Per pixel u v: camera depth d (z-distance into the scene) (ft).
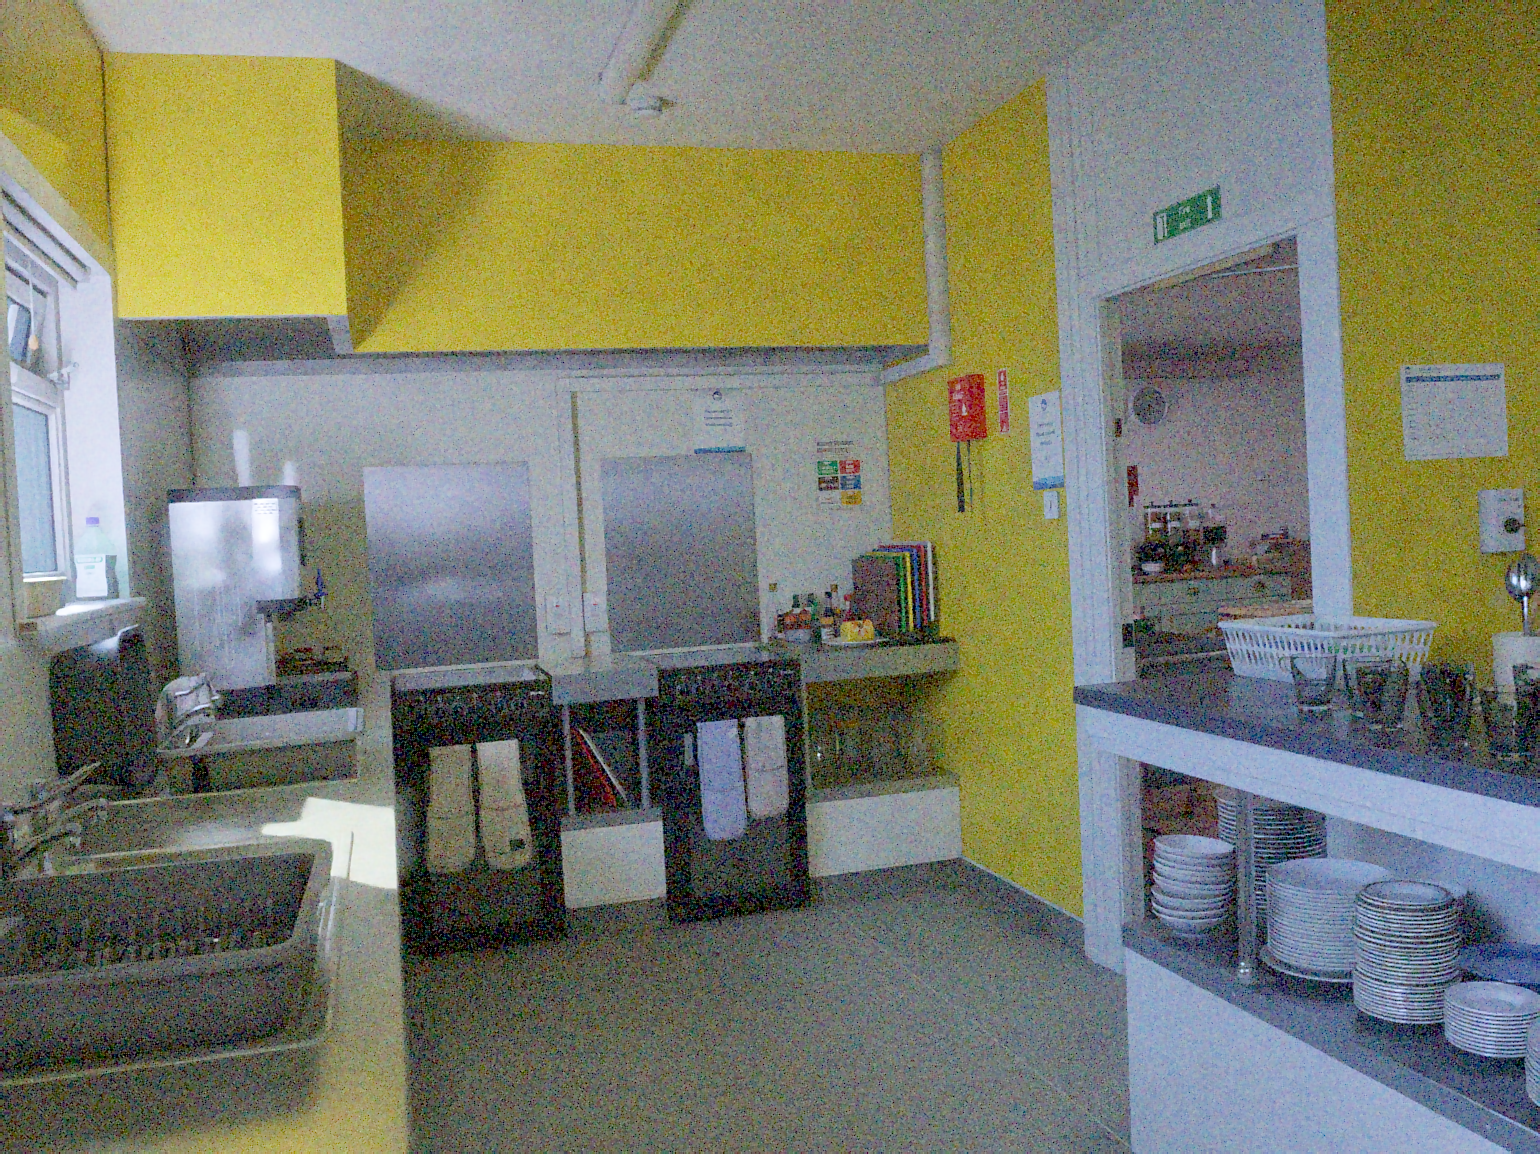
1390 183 9.364
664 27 10.692
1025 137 13.553
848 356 17.557
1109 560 12.488
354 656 15.848
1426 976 6.969
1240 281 22.088
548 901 14.552
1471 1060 6.511
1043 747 14.003
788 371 17.339
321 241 11.574
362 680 15.003
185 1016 4.011
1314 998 7.493
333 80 11.574
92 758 8.282
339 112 12.884
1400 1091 6.533
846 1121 9.860
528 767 15.617
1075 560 13.009
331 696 12.596
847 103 13.709
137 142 11.124
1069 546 13.147
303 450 15.640
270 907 4.793
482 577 16.244
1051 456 13.455
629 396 16.747
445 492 16.100
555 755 16.460
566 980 13.360
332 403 15.724
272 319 14.975
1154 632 14.933
